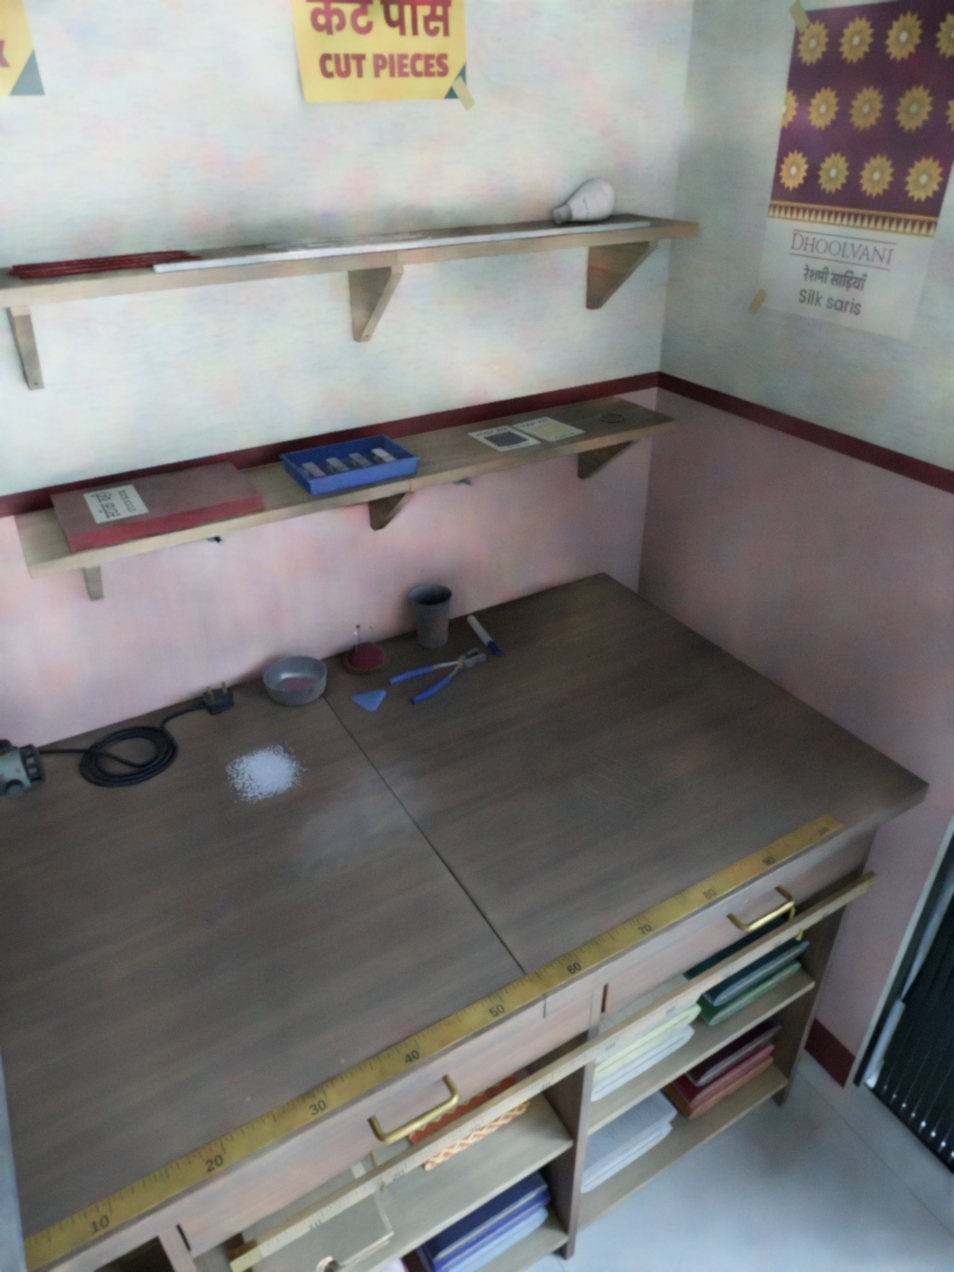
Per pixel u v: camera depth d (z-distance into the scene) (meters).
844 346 1.206
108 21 0.920
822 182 1.160
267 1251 0.874
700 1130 1.508
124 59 0.943
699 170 1.342
